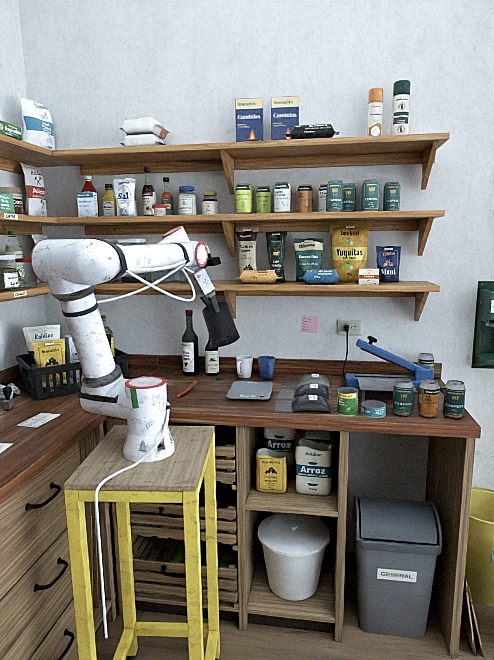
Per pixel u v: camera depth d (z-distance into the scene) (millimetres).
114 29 2068
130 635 1684
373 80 1941
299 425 1647
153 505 1825
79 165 2194
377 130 1876
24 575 1308
